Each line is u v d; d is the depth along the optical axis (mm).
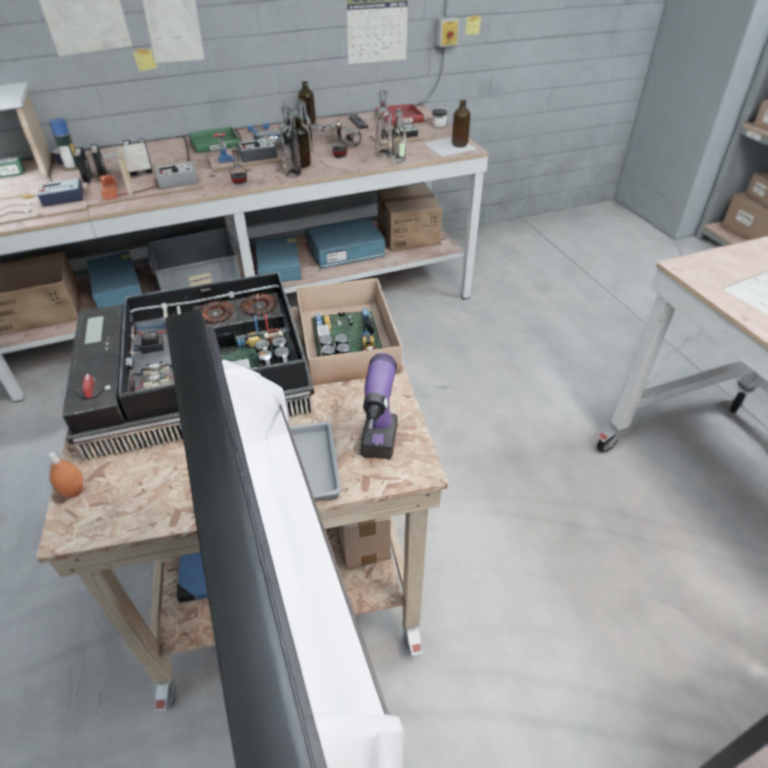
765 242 1884
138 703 1624
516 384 2595
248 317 1427
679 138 3321
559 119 3418
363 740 450
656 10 3190
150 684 1662
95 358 1288
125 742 1550
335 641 618
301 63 2736
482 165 2598
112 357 1291
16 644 1746
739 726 1563
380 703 519
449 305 3049
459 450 2312
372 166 2455
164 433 1298
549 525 2051
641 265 3333
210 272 2694
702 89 3096
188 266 2626
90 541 1099
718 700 1614
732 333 1599
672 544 1988
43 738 1555
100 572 1189
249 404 779
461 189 3492
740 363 2277
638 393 2092
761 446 2312
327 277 2851
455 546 1993
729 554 1956
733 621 1783
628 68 3361
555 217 3776
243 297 1529
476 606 1832
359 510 1203
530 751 1529
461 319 2957
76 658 1716
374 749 475
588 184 3803
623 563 1937
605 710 1601
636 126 3605
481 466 2251
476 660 1708
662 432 2373
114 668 1695
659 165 3510
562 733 1560
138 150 2282
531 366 2684
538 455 2289
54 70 2409
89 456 1243
